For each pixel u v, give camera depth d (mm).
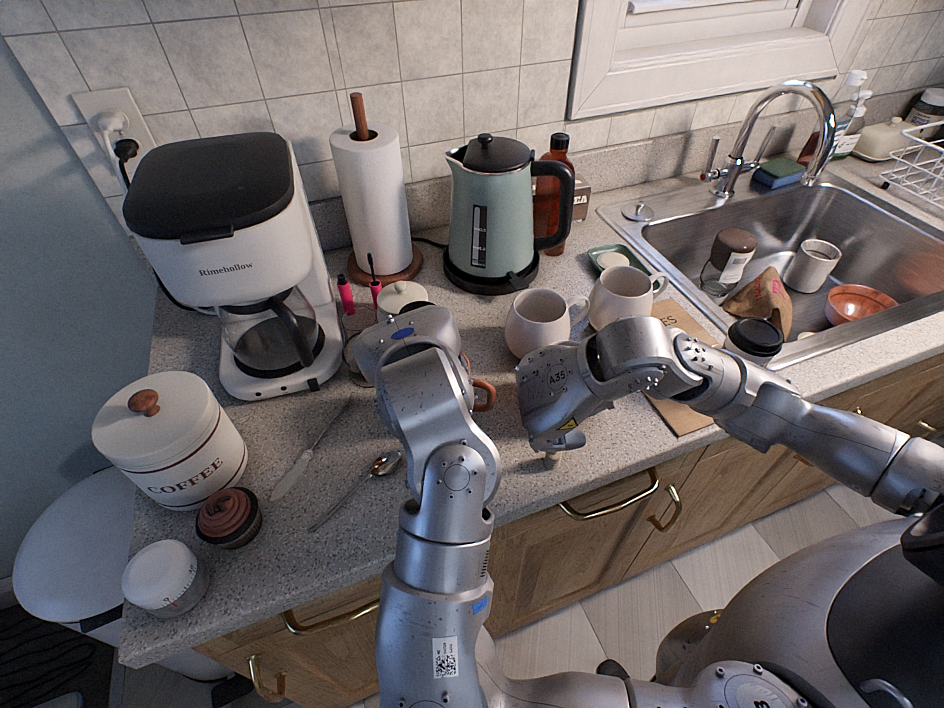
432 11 734
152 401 501
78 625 809
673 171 1126
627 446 630
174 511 571
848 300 1062
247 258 519
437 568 273
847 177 1133
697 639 696
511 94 869
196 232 477
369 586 656
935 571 240
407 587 276
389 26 727
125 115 676
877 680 260
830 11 1019
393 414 271
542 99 897
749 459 940
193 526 558
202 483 547
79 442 1052
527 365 467
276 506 575
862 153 1198
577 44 851
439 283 865
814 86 832
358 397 687
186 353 747
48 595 790
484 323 792
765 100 916
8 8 571
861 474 409
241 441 608
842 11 1008
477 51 797
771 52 1011
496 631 1131
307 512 569
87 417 1016
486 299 834
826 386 699
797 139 1207
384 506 574
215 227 483
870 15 1044
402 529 290
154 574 462
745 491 1099
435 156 896
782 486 1206
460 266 835
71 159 700
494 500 579
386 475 602
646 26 952
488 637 320
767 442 463
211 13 641
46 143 677
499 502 577
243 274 530
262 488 591
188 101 698
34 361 889
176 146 583
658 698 277
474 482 276
